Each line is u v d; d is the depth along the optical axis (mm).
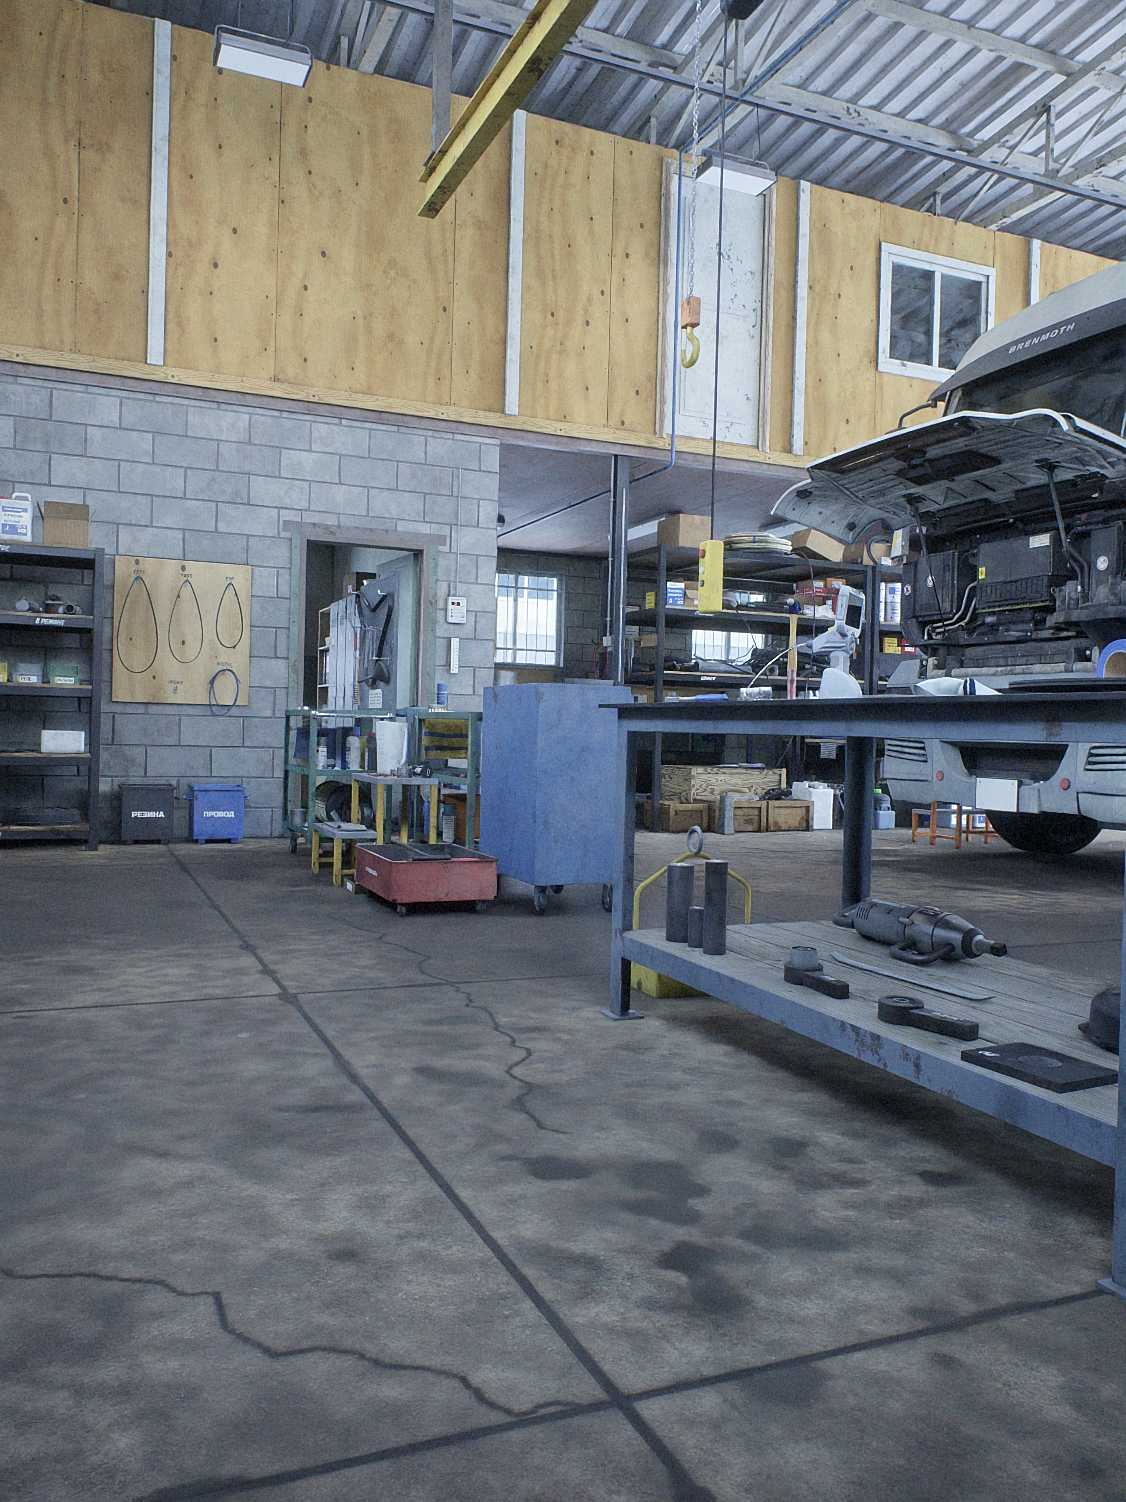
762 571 10060
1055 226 11821
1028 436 5762
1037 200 9541
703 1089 2541
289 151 7733
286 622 7799
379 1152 2117
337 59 8698
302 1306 1551
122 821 7097
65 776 7283
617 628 8781
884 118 9857
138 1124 2230
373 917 4690
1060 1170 2116
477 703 8343
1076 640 6351
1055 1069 1891
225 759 7660
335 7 8546
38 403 7178
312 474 7848
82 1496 1162
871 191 11100
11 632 7145
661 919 4829
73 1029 2894
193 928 4337
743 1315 1558
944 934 2849
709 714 2732
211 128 7536
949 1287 1653
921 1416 1336
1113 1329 1546
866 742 3479
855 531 7567
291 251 7751
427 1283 1624
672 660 9212
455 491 8248
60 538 6728
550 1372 1408
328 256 7848
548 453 8774
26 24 7098
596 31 8794
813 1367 1434
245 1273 1639
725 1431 1298
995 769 6972
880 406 9672
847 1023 2233
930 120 10000
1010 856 7853
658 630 8979
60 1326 1484
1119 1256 1655
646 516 11238
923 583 7522
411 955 3937
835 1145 2215
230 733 7669
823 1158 2145
